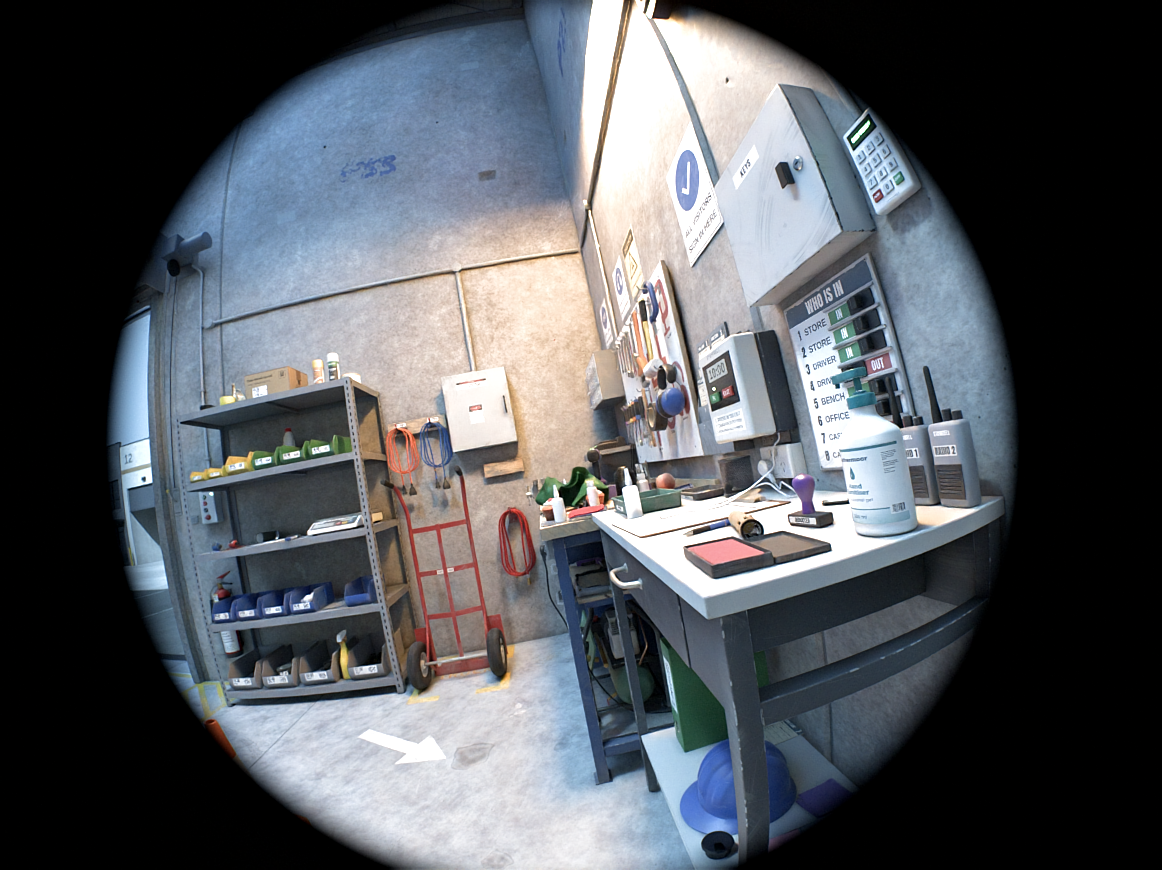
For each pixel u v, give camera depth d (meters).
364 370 2.657
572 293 2.782
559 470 2.677
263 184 2.726
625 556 0.846
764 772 0.370
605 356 2.285
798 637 0.519
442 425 2.616
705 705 1.038
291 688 2.061
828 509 0.622
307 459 2.204
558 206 2.831
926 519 0.433
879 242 0.549
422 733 1.671
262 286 2.662
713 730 1.033
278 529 2.538
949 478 0.446
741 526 0.538
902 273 0.522
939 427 0.450
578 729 1.546
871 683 0.385
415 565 2.303
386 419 2.639
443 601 2.565
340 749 1.583
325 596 2.249
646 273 1.621
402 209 2.765
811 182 0.571
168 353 2.580
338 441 2.261
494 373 2.589
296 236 2.706
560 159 2.862
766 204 0.695
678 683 1.036
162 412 2.339
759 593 0.380
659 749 1.059
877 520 0.419
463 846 1.002
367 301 2.696
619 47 1.294
